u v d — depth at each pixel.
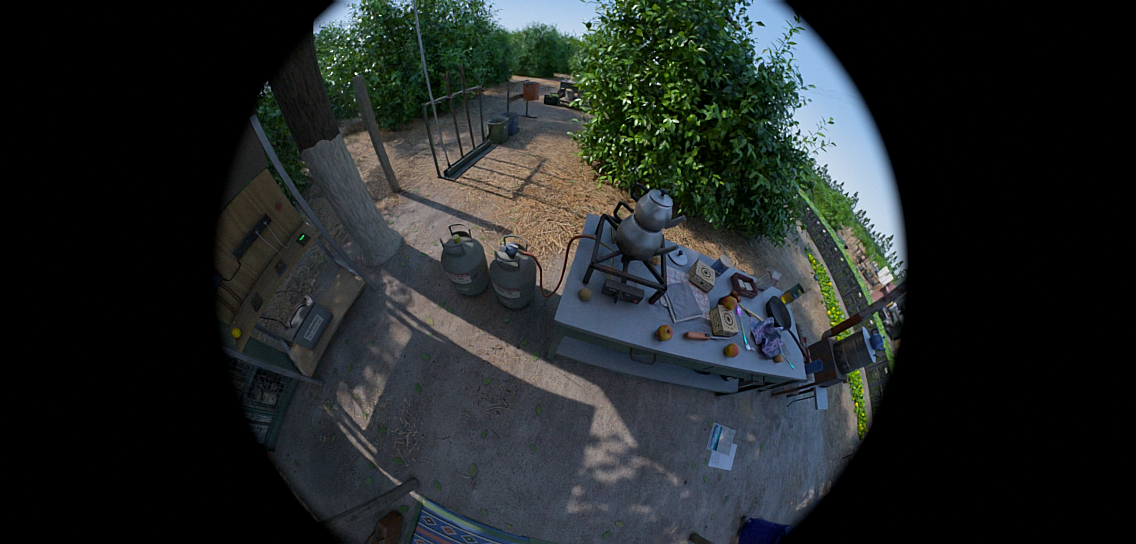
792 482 0.661
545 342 1.385
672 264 0.918
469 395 1.112
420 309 1.371
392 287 1.425
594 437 1.061
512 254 1.112
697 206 2.205
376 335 1.186
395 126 3.249
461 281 1.270
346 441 0.710
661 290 0.697
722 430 1.073
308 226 0.774
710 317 0.765
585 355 1.156
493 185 2.326
